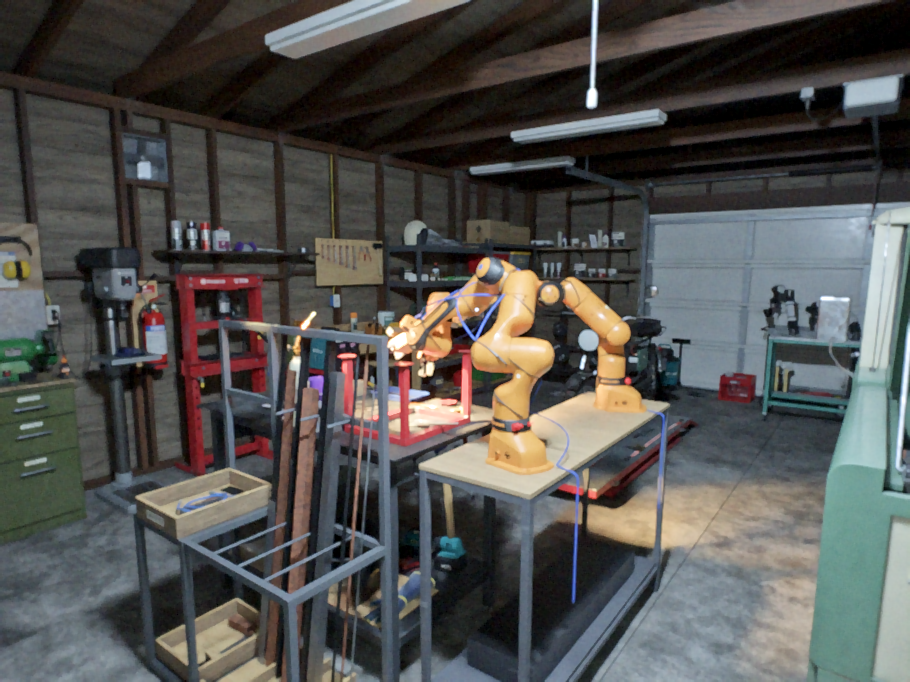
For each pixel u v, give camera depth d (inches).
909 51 128.26
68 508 131.86
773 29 206.77
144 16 133.10
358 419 72.70
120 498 142.25
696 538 126.98
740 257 262.89
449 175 263.07
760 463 175.62
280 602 61.68
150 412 163.84
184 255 171.14
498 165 246.85
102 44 139.13
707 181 268.20
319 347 178.84
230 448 91.98
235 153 181.25
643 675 84.31
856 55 232.42
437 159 266.15
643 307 291.63
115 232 155.30
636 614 99.14
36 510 126.75
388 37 160.37
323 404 75.17
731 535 128.44
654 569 104.01
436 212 263.49
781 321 255.97
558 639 77.25
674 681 83.10
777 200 252.10
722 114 264.26
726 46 216.39
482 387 268.26
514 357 68.00
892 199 228.22
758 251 258.21
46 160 141.16
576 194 311.39
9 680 82.57
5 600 102.26
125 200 153.34
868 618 49.17
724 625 96.14
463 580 94.15
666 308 285.54
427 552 71.10
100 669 84.98
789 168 248.00
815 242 244.83
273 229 194.96
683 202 275.66
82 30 132.95
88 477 155.46
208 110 175.08
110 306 144.23
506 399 68.98
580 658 79.29
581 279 300.34
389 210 238.88
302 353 78.43
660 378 268.97
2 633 92.98
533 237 326.89
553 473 66.90
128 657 87.64
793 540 126.15
